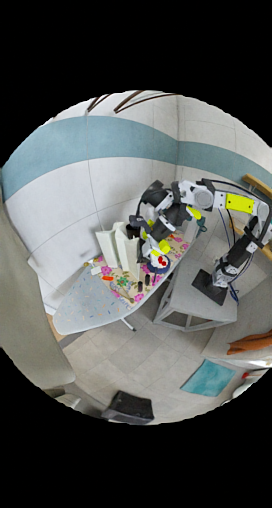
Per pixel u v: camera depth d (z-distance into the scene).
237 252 0.252
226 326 0.698
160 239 0.282
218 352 0.477
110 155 0.268
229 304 0.366
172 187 0.178
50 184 0.182
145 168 0.439
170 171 0.591
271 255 0.275
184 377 0.498
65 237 0.350
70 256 0.413
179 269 0.523
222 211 0.580
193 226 0.513
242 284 0.709
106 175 0.329
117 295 0.382
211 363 0.545
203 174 0.500
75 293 0.373
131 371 0.605
